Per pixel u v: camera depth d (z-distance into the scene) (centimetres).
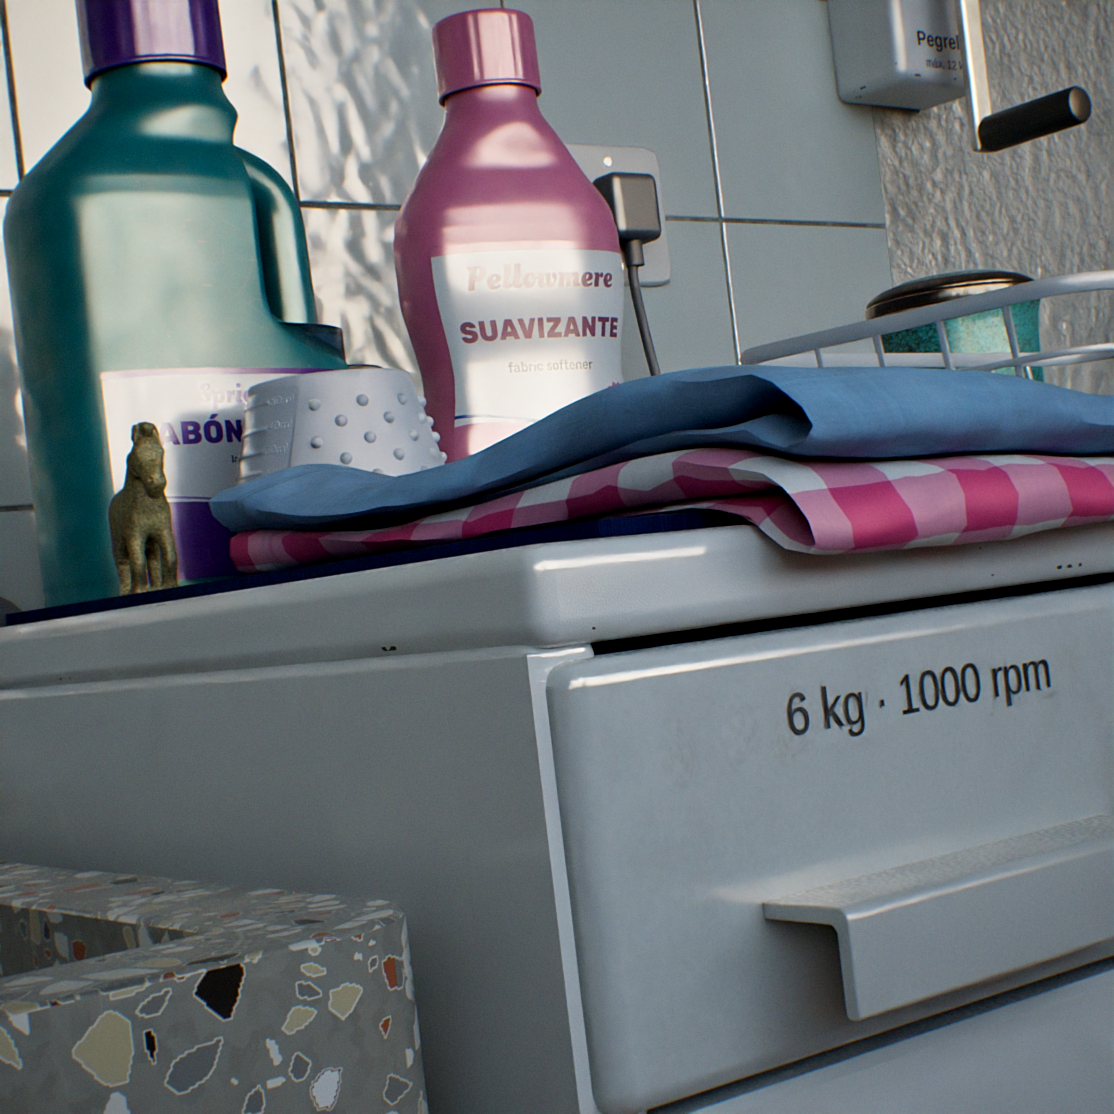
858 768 44.6
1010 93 139.1
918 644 46.2
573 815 40.1
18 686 62.2
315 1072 36.0
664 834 41.0
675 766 41.3
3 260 91.8
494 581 40.8
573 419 47.3
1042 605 49.2
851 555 45.3
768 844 42.7
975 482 45.2
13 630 62.2
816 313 124.7
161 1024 34.2
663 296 116.9
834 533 42.3
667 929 40.8
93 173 73.0
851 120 128.1
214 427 74.4
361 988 36.8
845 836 44.2
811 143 125.6
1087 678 49.9
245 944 36.6
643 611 41.4
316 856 47.7
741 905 42.1
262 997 35.4
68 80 94.5
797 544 42.8
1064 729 49.2
